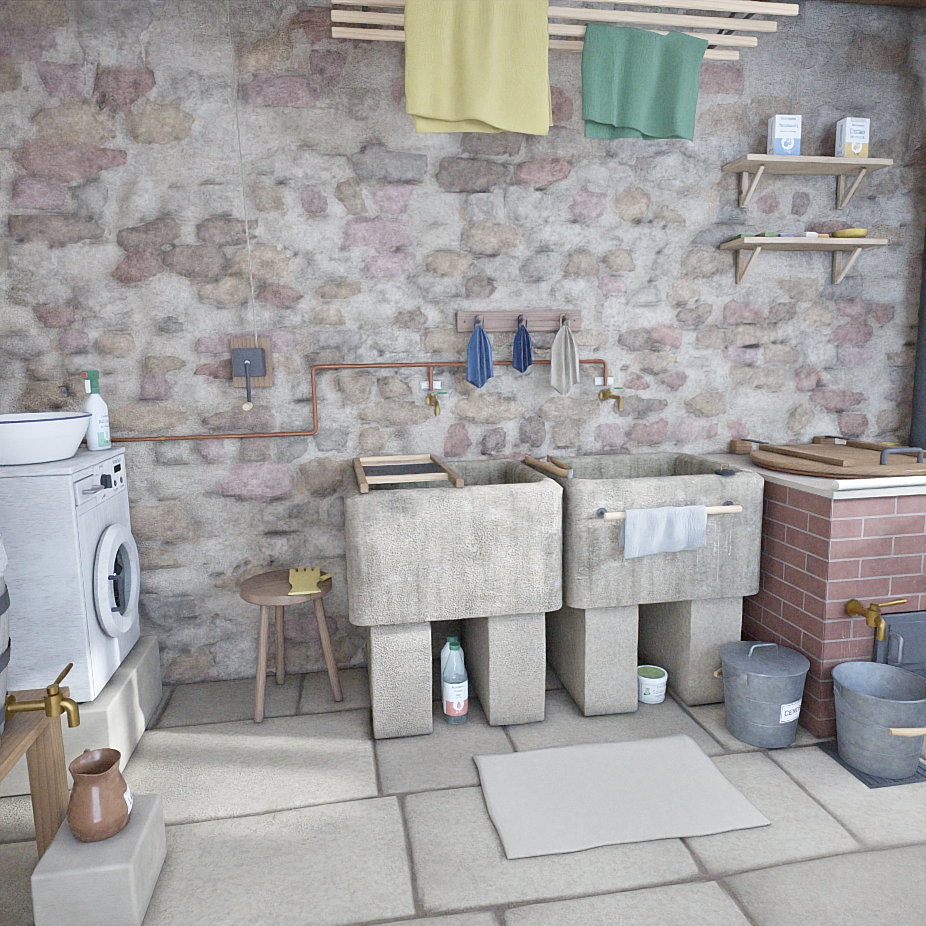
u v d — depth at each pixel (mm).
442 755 2170
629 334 2838
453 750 2197
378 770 2107
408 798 1958
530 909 1555
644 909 1548
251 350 2459
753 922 1517
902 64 2885
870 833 1779
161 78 2435
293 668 2781
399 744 2237
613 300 2811
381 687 2232
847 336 3014
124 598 2101
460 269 2690
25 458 1989
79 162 2410
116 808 1560
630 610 2348
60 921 1468
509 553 2209
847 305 2974
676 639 2501
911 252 3021
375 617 2163
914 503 2158
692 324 2884
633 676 2384
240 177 2535
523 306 2738
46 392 2496
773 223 2879
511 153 2668
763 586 2471
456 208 2675
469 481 2721
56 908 1463
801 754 2138
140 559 2633
